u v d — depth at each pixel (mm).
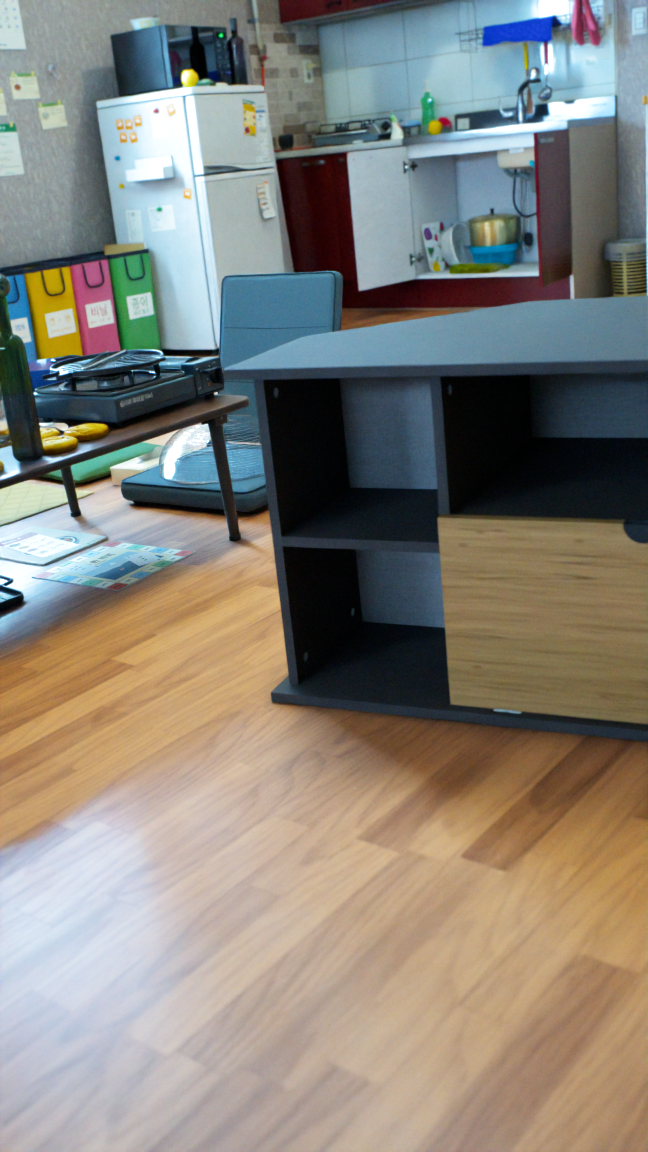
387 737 1760
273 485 1815
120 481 3350
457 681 1779
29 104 5237
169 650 2165
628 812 1503
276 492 1819
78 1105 1122
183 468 3188
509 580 1687
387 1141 1044
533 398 2078
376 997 1223
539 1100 1071
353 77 6633
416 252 6175
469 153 6285
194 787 1676
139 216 5443
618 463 1883
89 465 3441
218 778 1694
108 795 1679
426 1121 1061
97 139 5558
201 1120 1089
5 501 3306
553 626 1683
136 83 5330
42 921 1408
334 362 1702
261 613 2296
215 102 5180
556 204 5379
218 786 1672
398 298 6361
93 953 1340
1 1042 1215
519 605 1694
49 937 1377
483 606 1718
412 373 1622
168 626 2280
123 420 2468
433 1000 1210
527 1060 1119
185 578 2538
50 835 1592
